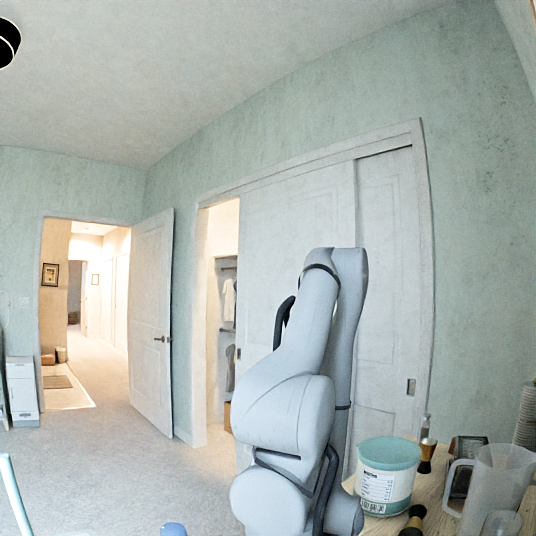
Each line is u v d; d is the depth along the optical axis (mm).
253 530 213
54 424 2478
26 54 1330
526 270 915
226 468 2189
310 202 1734
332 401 235
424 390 1174
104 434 2510
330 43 1551
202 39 1533
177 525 1440
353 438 1477
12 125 2130
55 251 4994
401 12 1207
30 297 2713
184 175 2837
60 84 1749
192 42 1553
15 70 1442
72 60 1527
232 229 3357
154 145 2971
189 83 1982
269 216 1973
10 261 2570
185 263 2701
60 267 5057
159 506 1603
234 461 2311
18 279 2628
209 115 2449
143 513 1500
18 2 898
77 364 4910
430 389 1169
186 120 2515
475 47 996
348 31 1429
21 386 2277
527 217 912
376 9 1223
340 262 395
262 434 221
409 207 1344
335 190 1620
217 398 3160
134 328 3261
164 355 2675
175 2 1214
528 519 346
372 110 1429
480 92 1016
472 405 1025
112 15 1226
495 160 999
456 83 1094
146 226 3132
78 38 1341
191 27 1422
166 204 3082
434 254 1203
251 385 236
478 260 1062
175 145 3001
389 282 1410
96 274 7931
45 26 1155
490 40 935
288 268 1832
